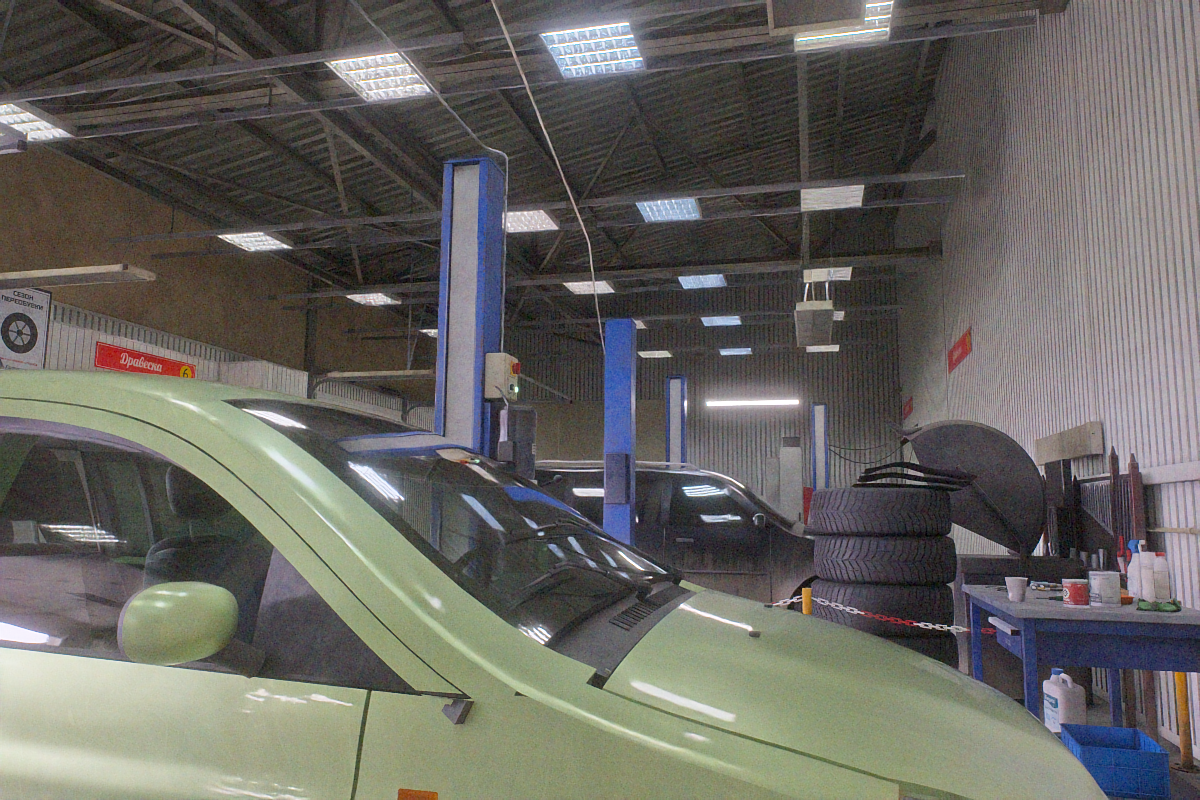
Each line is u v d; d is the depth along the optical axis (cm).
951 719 145.7
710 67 1056.8
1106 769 308.3
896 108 1214.9
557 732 119.6
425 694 125.8
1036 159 681.8
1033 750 146.3
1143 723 482.4
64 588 207.7
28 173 903.8
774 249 1801.1
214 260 1184.7
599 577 183.2
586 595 164.2
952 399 1107.1
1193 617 298.7
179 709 133.5
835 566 472.0
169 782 130.4
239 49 637.6
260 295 1282.6
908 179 779.5
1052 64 632.4
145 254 1061.3
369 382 1594.9
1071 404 606.6
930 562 455.9
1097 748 309.4
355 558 136.4
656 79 1055.6
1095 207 545.6
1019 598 341.0
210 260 1176.7
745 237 1692.5
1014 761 137.0
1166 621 300.5
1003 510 525.8
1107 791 307.3
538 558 295.6
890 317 1330.6
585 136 1165.0
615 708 121.5
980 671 411.8
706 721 122.0
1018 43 730.7
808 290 1320.6
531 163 1217.3
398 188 1217.4
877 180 786.4
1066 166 603.7
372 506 150.6
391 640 129.9
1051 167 640.5
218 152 1043.0
